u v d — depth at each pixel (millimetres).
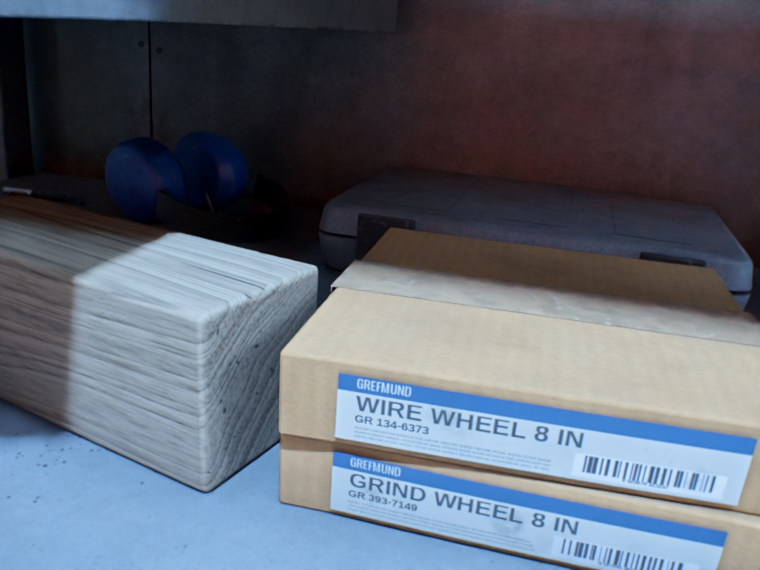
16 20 880
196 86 889
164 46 884
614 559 288
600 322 347
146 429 335
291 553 297
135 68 904
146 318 313
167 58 888
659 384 288
